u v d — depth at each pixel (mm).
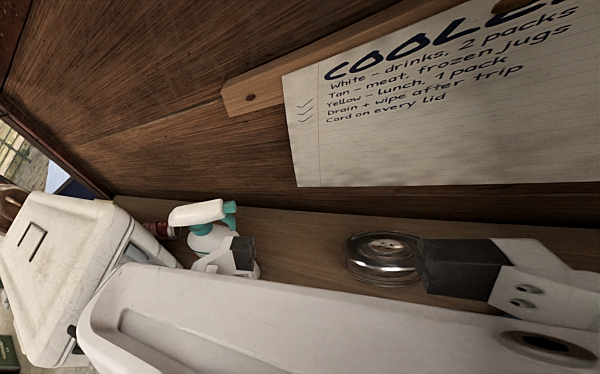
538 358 55
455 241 86
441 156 250
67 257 396
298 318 75
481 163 245
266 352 71
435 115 222
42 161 5675
